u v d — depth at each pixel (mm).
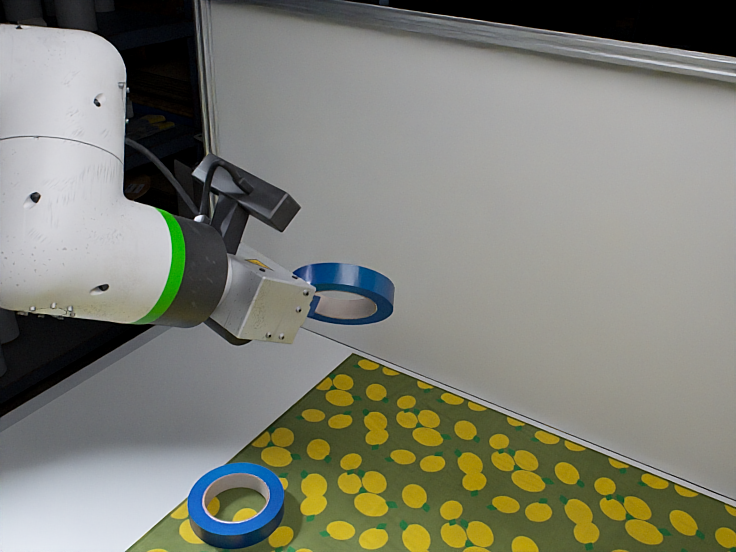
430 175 1004
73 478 942
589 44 802
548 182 915
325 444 1016
